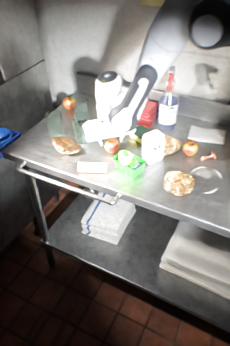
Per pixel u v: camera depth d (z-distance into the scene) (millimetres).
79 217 1902
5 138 1544
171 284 1572
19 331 1683
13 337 1663
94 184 1202
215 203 1109
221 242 1611
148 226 1841
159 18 834
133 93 951
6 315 1746
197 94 1473
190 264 1522
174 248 1589
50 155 1330
